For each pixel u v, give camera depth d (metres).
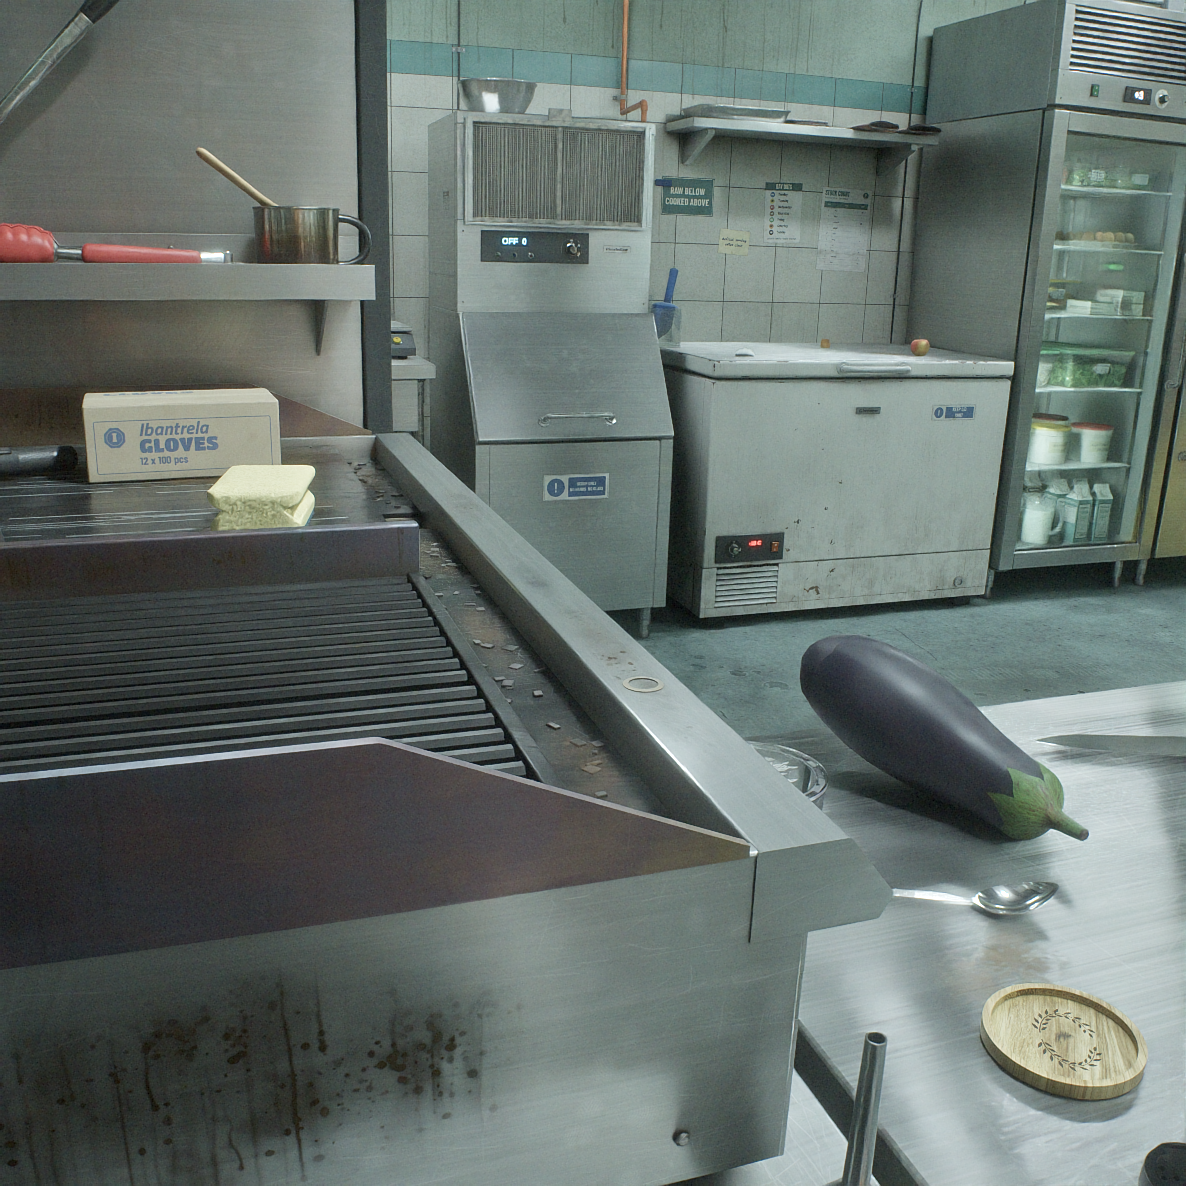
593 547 3.362
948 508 3.790
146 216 1.482
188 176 1.484
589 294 3.383
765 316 4.161
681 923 0.508
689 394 3.553
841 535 3.683
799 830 0.529
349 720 0.673
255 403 1.323
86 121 1.426
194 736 0.645
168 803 0.414
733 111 3.677
